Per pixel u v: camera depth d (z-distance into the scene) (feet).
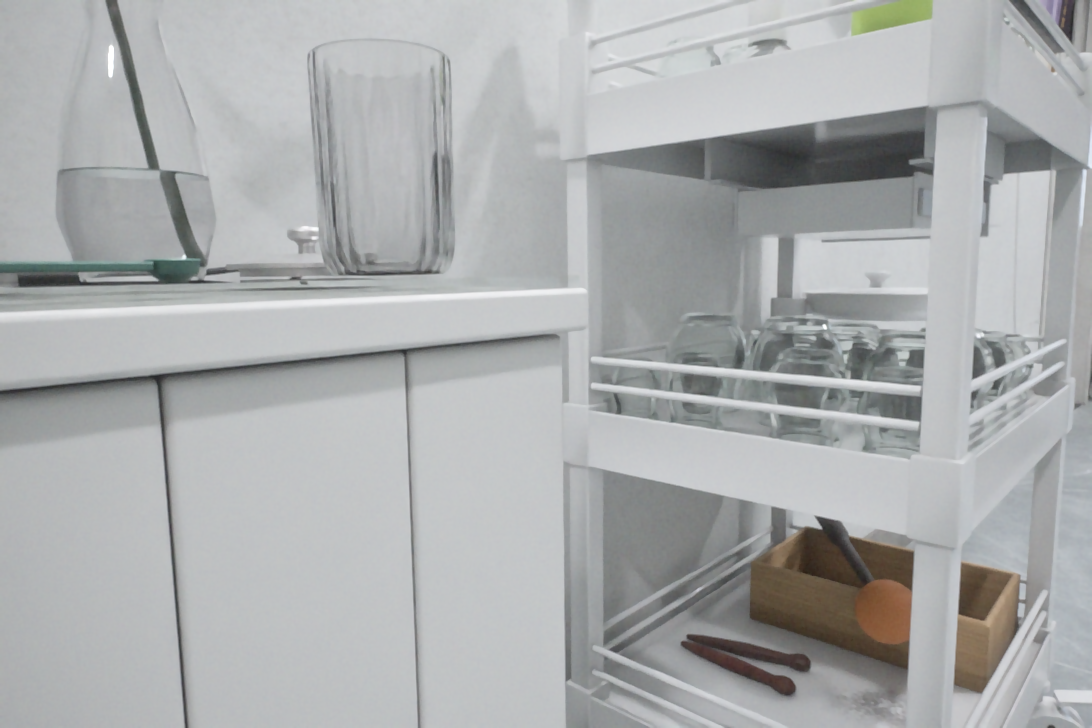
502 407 1.061
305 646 0.864
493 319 1.000
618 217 2.689
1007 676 2.357
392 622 0.951
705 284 3.141
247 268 1.237
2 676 0.652
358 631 0.915
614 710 2.355
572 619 2.454
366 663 0.927
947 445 1.626
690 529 3.206
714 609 3.126
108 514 0.703
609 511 2.785
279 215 1.771
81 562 0.689
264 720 0.834
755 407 1.938
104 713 0.714
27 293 1.250
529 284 2.390
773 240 3.541
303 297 0.875
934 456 1.646
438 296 0.934
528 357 1.091
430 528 0.984
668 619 3.136
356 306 0.848
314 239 1.334
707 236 3.124
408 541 0.960
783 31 2.158
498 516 1.072
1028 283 7.414
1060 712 2.842
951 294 1.591
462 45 2.123
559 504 1.166
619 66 2.126
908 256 4.885
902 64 1.601
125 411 0.706
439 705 1.019
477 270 2.228
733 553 3.225
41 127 1.418
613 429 2.243
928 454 1.654
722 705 2.100
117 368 0.675
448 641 1.022
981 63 1.498
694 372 2.055
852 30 1.841
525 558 1.120
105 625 0.708
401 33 1.975
